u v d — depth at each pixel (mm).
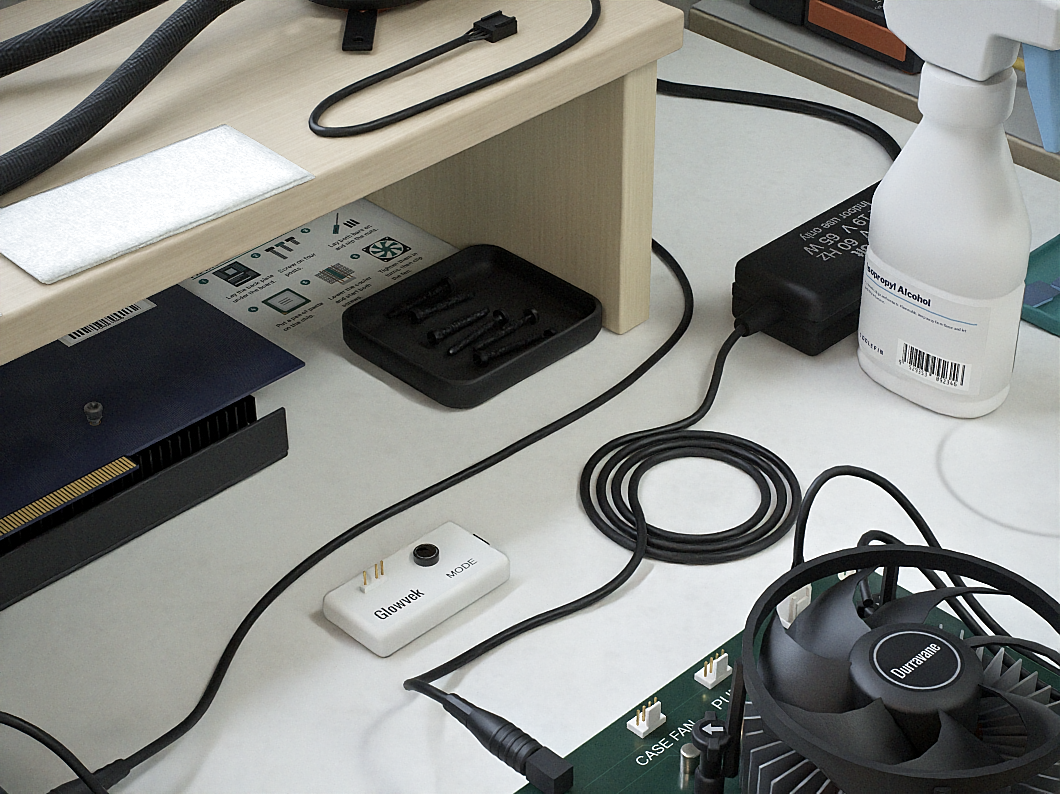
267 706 702
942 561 614
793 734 555
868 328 841
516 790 671
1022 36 739
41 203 695
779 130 1022
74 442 754
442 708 701
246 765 680
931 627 591
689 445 814
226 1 764
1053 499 789
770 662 588
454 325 871
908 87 1057
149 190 701
